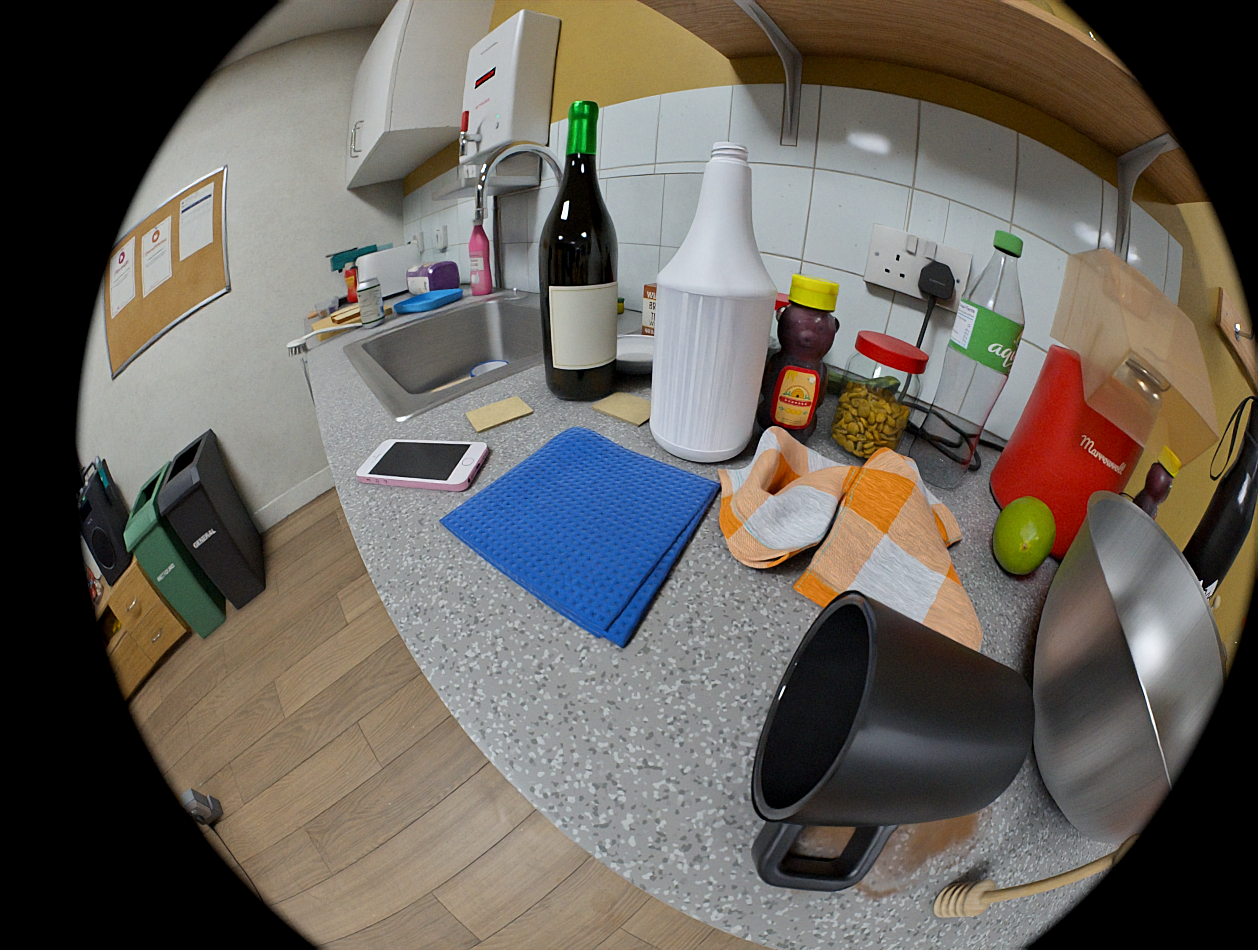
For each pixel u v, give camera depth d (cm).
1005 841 5.3
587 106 22.9
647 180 56.8
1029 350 33.1
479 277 87.0
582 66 48.8
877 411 30.5
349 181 85.2
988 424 41.4
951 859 6.0
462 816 53.8
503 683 14.6
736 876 8.0
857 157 36.3
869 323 47.6
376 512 22.3
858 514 22.8
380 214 115.5
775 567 22.0
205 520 55.8
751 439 34.3
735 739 13.4
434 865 38.3
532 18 37.3
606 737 13.2
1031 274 28.5
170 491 38.3
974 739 6.4
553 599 18.4
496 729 12.6
